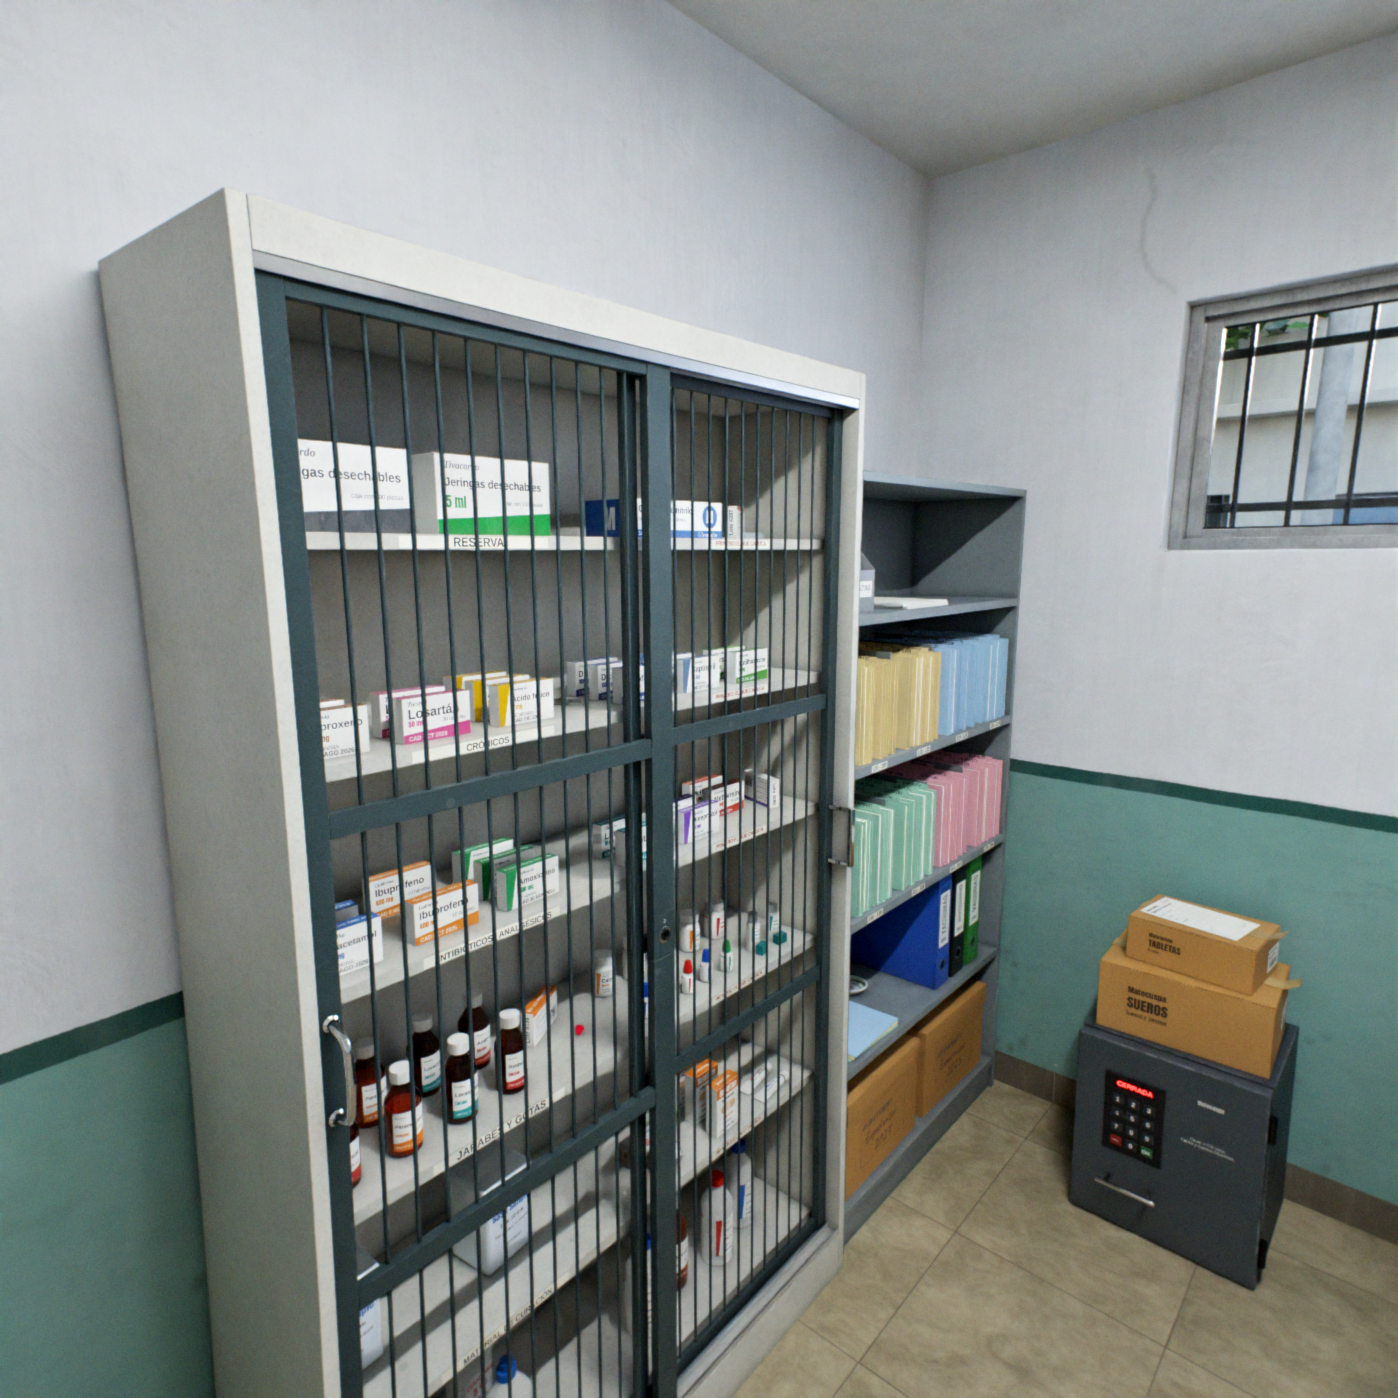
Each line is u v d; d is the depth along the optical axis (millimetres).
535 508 1352
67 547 1119
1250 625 2218
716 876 2146
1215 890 2348
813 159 2172
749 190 2008
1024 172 2427
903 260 2537
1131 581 2378
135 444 1106
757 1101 1947
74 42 1080
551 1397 1668
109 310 1097
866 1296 2027
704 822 1712
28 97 1053
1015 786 2659
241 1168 1195
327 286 958
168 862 1244
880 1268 2103
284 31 1248
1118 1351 1905
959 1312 1990
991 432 2568
